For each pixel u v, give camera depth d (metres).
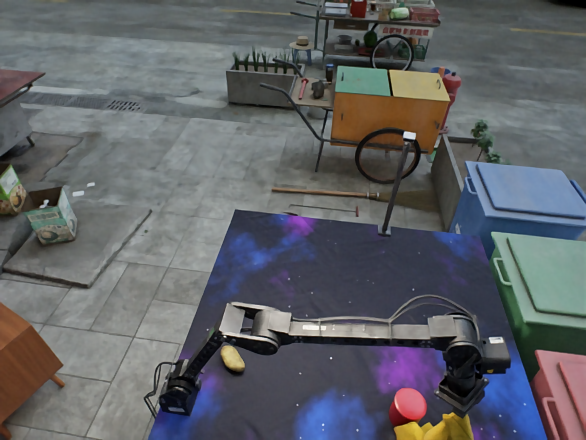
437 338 0.724
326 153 3.871
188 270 2.679
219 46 6.260
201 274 2.652
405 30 5.053
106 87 4.949
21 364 1.689
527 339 1.539
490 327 1.371
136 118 4.333
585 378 1.235
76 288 2.535
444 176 3.180
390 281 1.519
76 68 5.415
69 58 5.706
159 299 2.488
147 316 2.388
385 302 1.442
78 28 6.840
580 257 1.645
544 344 1.548
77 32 6.663
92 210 3.060
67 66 5.465
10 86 3.285
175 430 1.090
